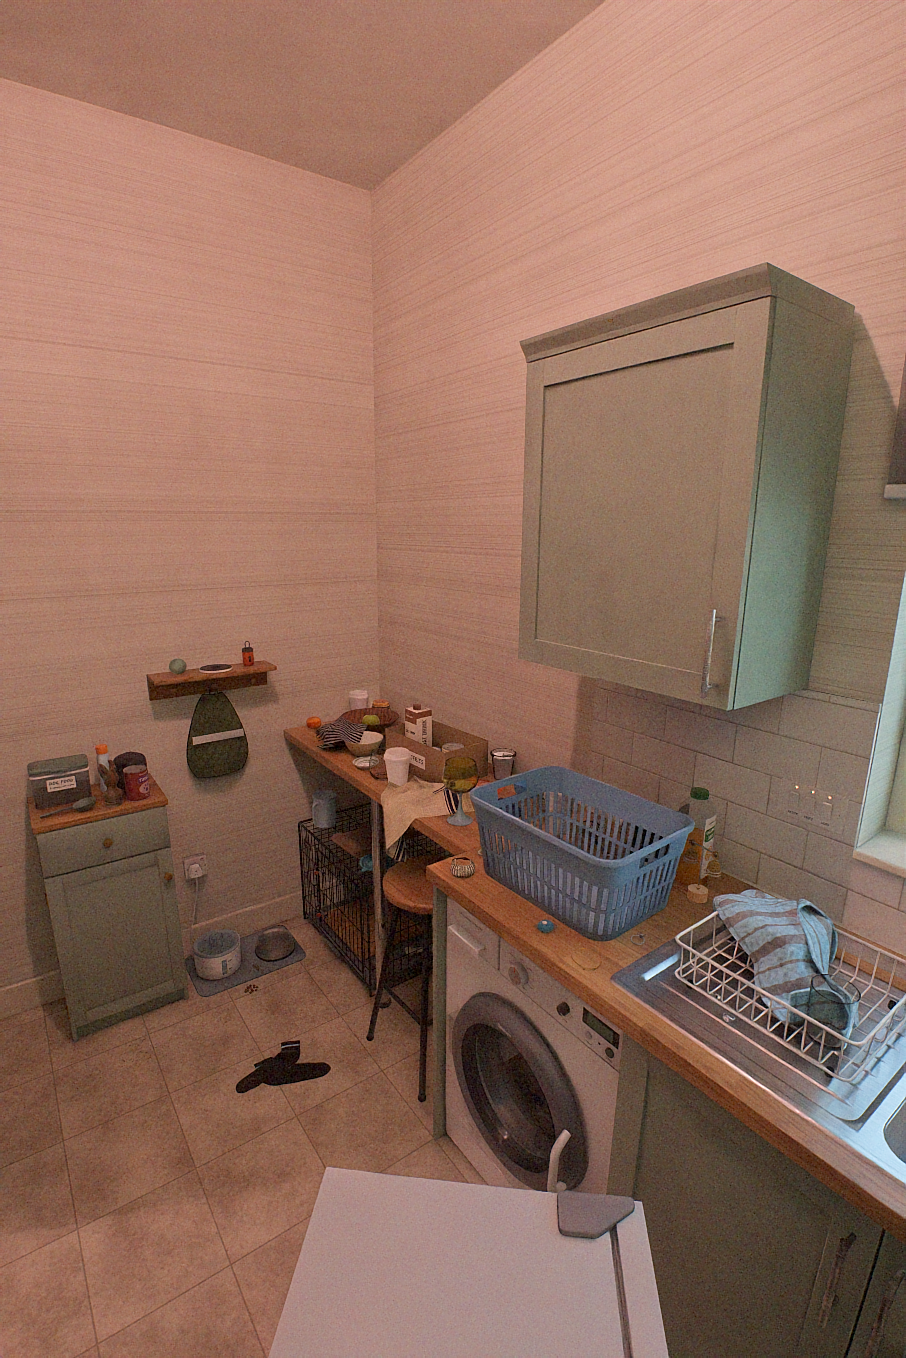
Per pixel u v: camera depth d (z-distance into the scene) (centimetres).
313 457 257.6
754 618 119.5
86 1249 153.6
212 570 243.5
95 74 178.4
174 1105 195.5
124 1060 212.1
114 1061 211.6
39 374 199.3
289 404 247.7
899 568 121.2
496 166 191.9
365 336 259.9
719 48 133.0
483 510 220.0
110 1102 195.9
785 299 105.7
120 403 214.2
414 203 227.2
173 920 229.4
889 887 129.4
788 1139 89.6
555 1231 82.1
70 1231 157.7
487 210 197.8
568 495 146.6
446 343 223.6
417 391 241.7
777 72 124.6
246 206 223.9
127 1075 206.1
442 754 209.1
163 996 236.9
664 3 141.1
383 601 284.2
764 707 146.7
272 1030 226.7
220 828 266.1
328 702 284.1
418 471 248.4
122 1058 212.9
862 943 118.3
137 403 217.2
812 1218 90.9
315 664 276.7
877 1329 79.3
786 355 109.0
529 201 183.4
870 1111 92.8
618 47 152.5
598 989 119.6
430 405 236.2
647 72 147.4
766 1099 95.5
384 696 295.3
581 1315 72.6
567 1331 71.0
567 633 152.9
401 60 175.3
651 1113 114.8
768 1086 97.4
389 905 297.4
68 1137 183.6
